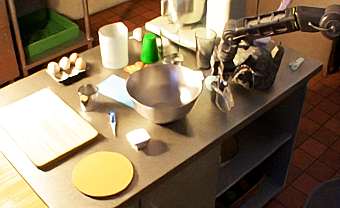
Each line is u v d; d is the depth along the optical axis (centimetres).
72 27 338.9
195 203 163.2
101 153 140.5
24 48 315.5
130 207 133.6
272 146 205.3
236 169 193.7
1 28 286.3
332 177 252.6
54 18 365.8
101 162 137.3
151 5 438.8
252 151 202.7
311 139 279.7
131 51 192.6
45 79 175.7
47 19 370.0
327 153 269.1
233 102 163.4
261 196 227.3
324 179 251.5
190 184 153.6
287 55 190.2
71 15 407.9
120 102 163.5
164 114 143.5
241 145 206.0
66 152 139.9
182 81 161.0
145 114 146.5
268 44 197.7
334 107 306.4
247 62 162.3
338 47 320.5
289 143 216.1
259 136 211.0
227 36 143.6
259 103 162.8
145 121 154.8
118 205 125.1
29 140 144.0
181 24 198.6
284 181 230.8
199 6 189.8
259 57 161.9
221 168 194.2
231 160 198.2
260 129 215.1
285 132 213.1
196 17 193.6
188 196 156.7
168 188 144.3
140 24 405.9
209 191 166.8
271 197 227.8
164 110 141.6
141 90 160.3
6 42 294.5
